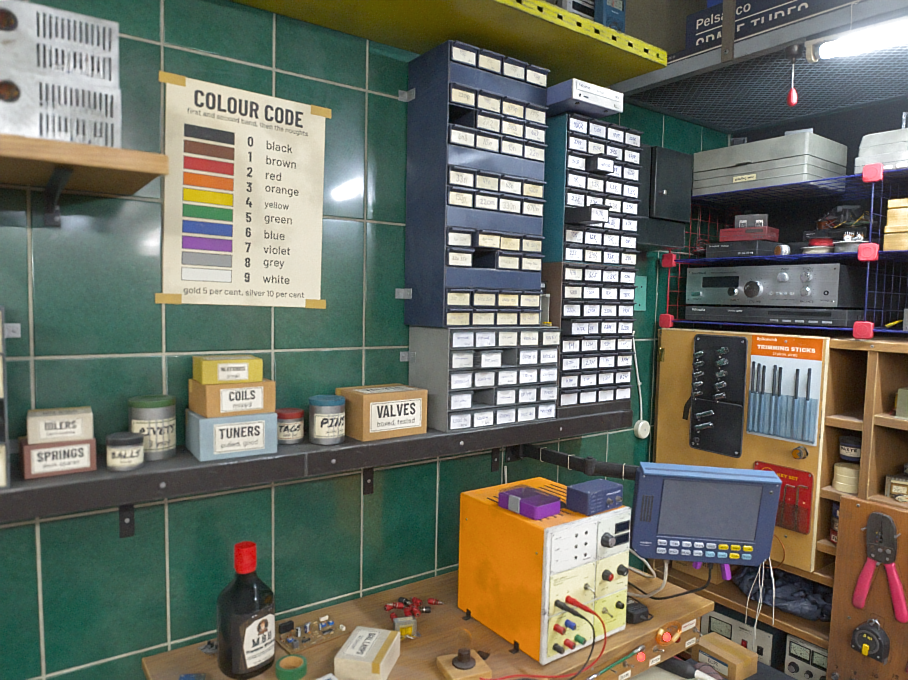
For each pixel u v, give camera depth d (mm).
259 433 1089
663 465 1264
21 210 986
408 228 1383
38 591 1037
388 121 1354
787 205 1924
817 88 1634
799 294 1599
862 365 1642
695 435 1795
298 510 1297
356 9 1174
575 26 1250
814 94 1688
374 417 1221
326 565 1343
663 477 1248
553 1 1431
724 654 1578
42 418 925
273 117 1207
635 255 1610
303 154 1247
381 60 1334
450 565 1541
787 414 1587
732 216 2070
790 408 1581
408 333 1421
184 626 1178
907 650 1380
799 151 1586
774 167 1639
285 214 1234
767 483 1239
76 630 1072
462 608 1331
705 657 1609
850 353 1594
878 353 1437
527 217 1395
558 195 1473
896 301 1709
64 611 1060
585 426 1537
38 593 1037
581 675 1170
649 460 1971
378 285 1368
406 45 1339
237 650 1064
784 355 1590
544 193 1510
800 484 1563
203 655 1150
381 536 1418
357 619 1296
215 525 1200
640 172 1627
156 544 1140
